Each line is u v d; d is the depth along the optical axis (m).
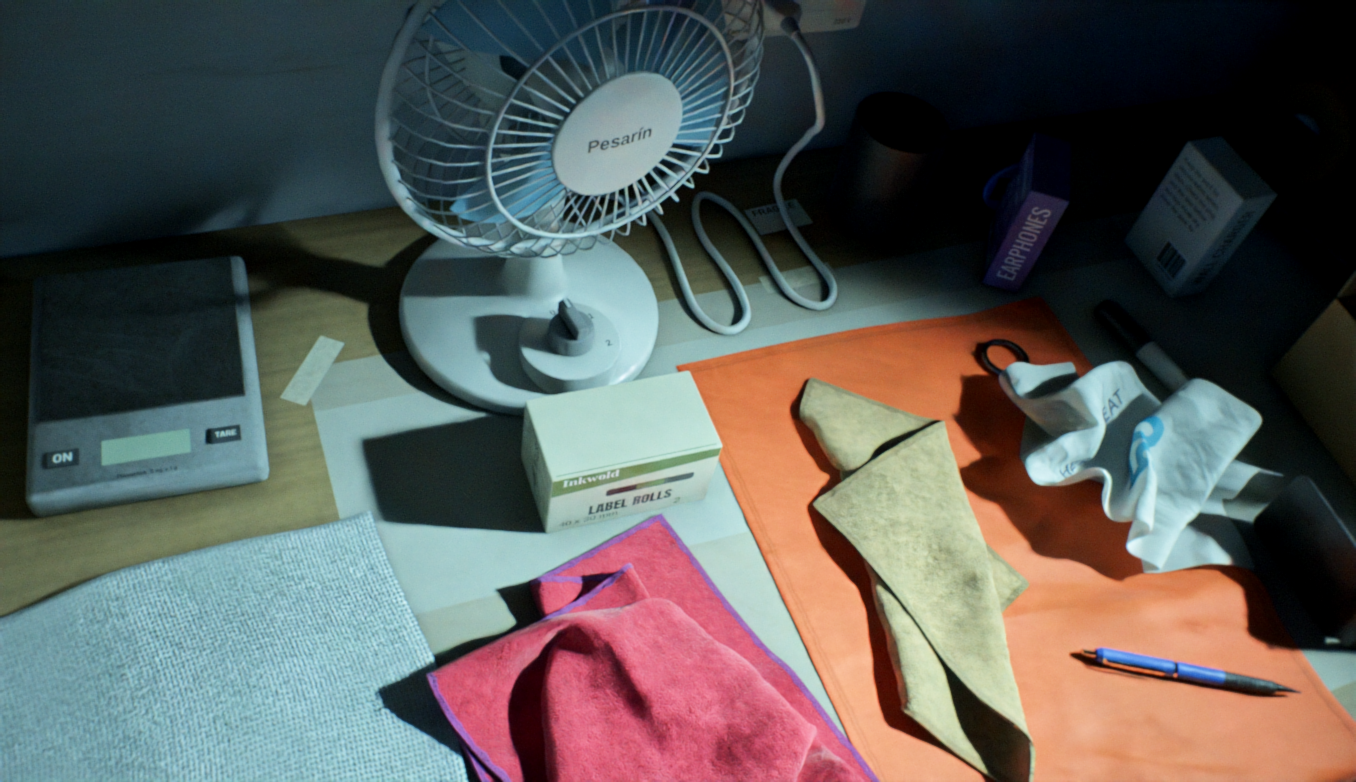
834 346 0.839
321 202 0.849
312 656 0.631
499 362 0.758
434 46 0.776
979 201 0.943
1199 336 0.901
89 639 0.618
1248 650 0.722
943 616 0.699
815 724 0.647
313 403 0.744
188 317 0.742
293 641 0.634
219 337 0.735
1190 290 0.924
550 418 0.686
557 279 0.773
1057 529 0.762
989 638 0.688
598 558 0.698
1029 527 0.760
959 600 0.705
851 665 0.678
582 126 0.578
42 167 0.746
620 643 0.626
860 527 0.725
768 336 0.838
